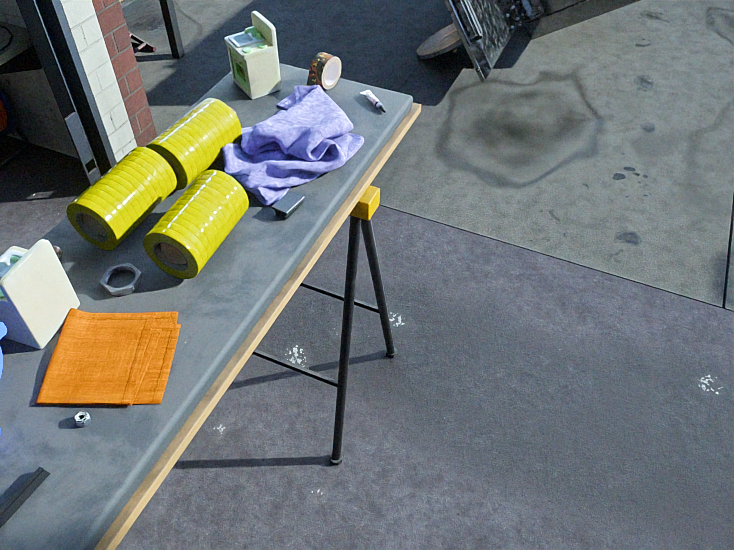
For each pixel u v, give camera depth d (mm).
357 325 1830
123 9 2434
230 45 1214
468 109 2568
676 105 2596
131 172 967
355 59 2826
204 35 2963
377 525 1447
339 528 1442
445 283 1940
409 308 1873
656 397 1676
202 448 1571
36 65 2030
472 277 1957
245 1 3199
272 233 1003
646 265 1995
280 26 3026
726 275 1980
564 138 2441
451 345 1785
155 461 768
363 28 3017
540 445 1582
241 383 1697
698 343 1794
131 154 995
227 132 1085
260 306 910
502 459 1556
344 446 1577
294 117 1133
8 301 780
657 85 2697
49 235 997
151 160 991
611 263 2000
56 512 705
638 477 1527
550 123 2506
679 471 1538
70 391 802
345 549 1411
